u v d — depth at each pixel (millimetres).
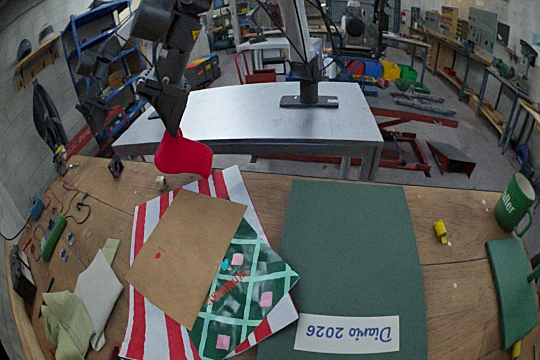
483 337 126
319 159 1760
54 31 742
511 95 1577
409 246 251
